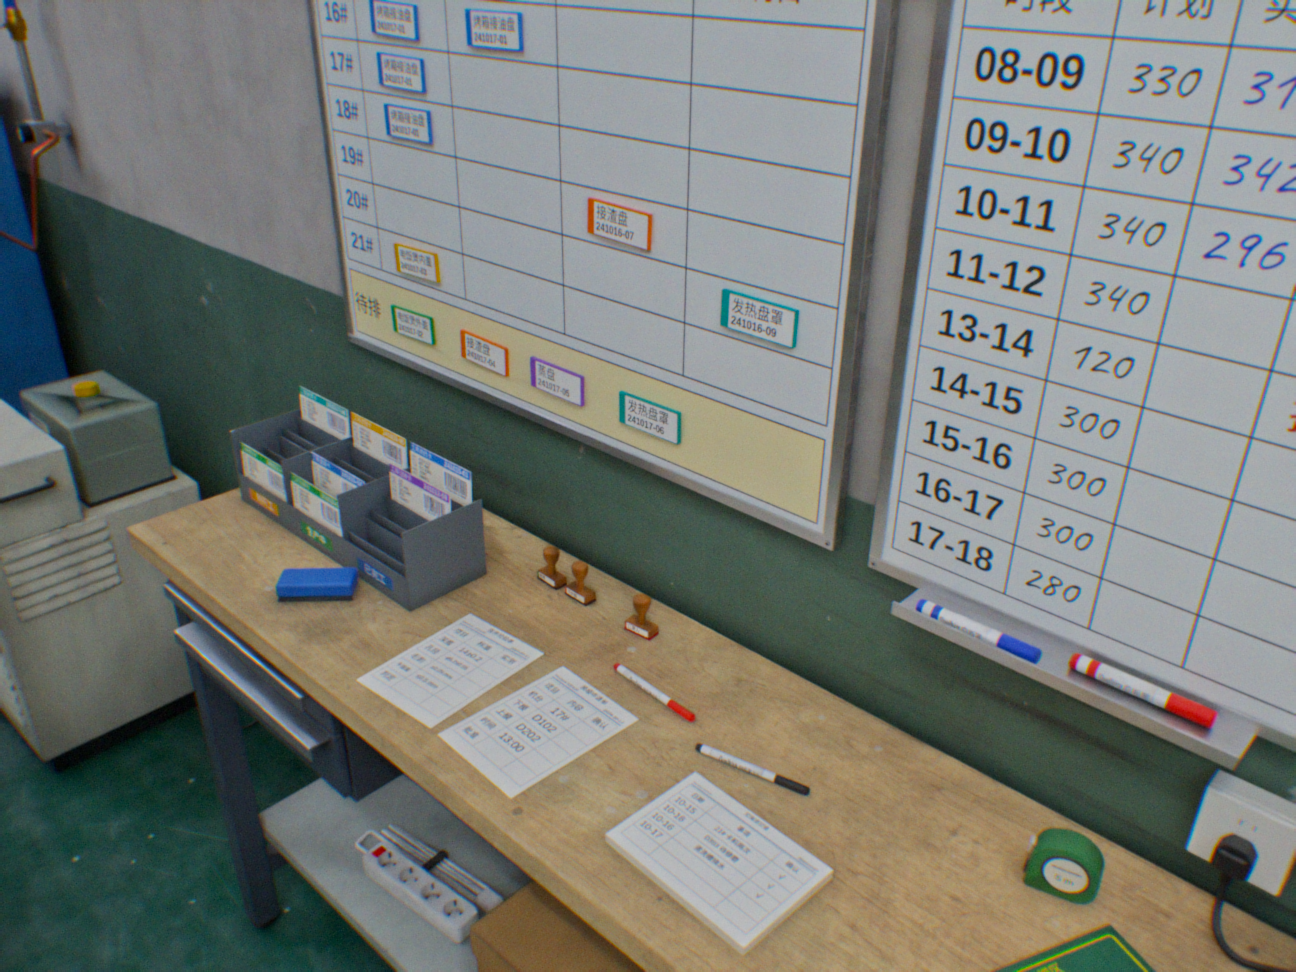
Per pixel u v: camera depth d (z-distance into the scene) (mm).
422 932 1854
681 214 1290
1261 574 959
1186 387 950
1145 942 1051
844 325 1176
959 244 1054
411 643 1475
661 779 1245
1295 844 1000
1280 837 1008
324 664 1431
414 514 1604
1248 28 828
